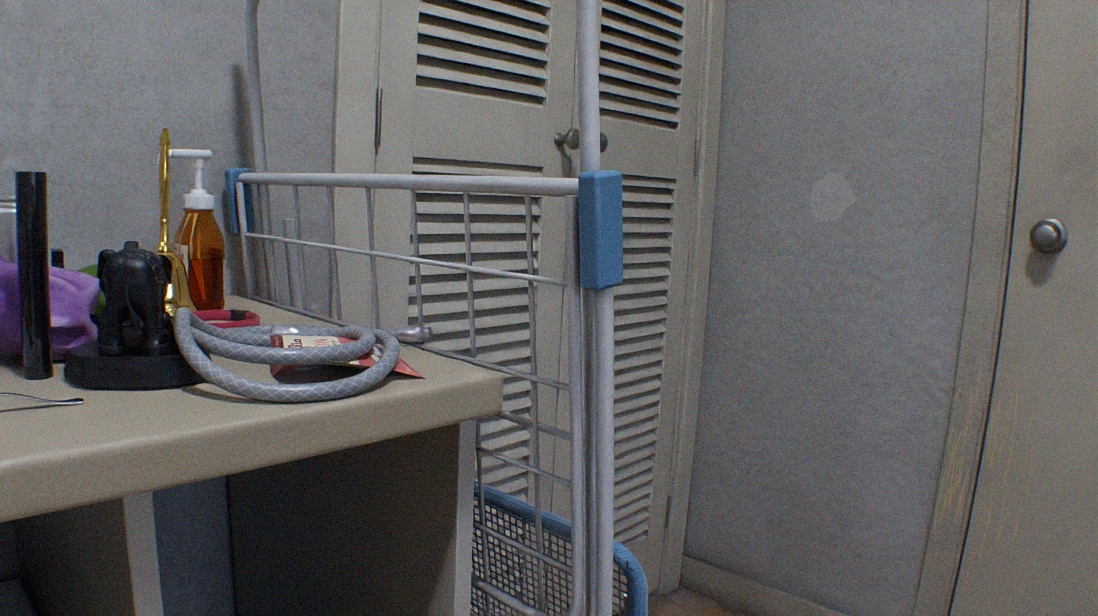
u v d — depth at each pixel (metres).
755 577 1.659
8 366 0.496
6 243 0.582
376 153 1.027
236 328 0.627
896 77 1.372
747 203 1.622
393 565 0.665
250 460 0.425
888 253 1.413
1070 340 1.194
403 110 1.049
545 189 0.516
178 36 0.805
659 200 1.532
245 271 0.862
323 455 0.736
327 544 0.746
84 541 0.484
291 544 0.803
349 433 0.474
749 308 1.636
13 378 0.467
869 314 1.448
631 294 1.533
